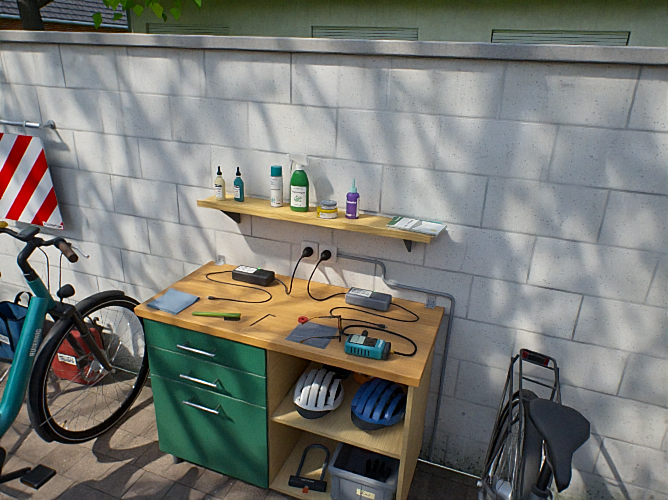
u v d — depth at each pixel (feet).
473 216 6.018
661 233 5.342
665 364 5.798
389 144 6.089
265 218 7.119
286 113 6.442
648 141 5.094
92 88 7.441
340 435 5.926
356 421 5.930
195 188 7.386
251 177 6.968
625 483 6.503
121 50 7.025
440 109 5.729
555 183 5.555
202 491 6.922
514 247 5.967
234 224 7.354
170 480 7.077
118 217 8.157
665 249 5.381
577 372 6.220
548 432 4.109
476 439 7.110
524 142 5.525
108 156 7.785
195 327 5.958
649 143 5.097
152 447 7.652
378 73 5.843
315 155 6.497
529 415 4.307
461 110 5.650
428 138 5.892
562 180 5.518
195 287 6.834
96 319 9.064
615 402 6.175
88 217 8.409
